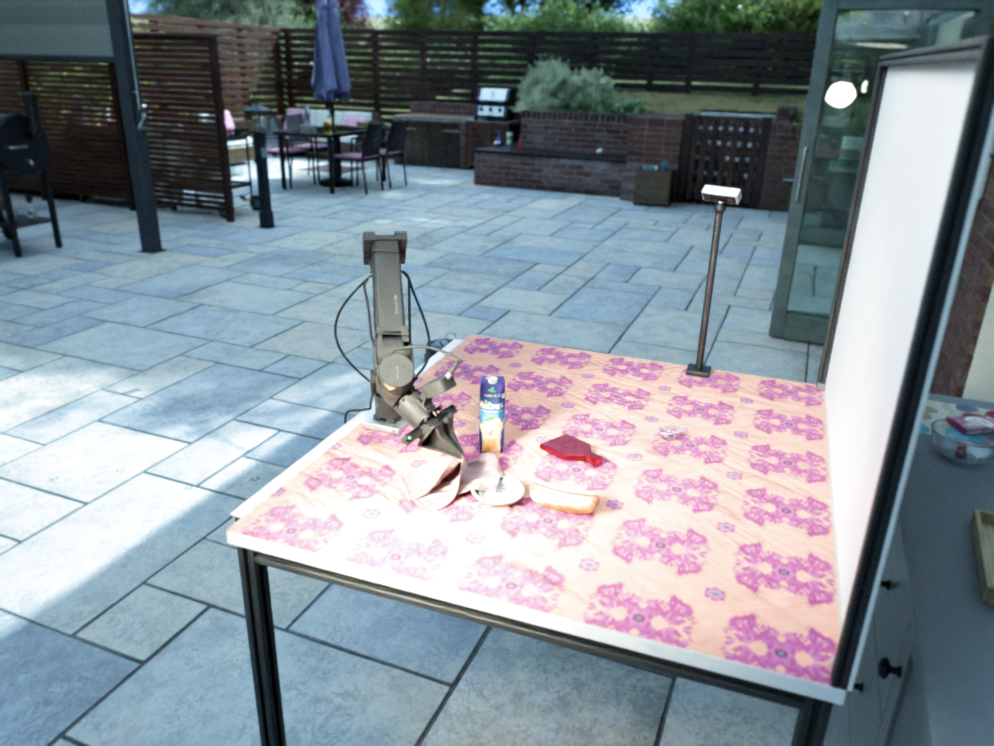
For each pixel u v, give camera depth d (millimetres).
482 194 10207
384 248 1508
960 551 1331
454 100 13592
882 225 1364
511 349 2152
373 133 9798
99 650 2254
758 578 1211
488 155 10769
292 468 1505
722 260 7043
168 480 3165
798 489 1472
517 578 1197
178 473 3219
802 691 1017
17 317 5046
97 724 2004
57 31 6412
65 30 6377
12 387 3996
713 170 9724
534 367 2029
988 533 1375
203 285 5852
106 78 8120
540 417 1744
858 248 1685
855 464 1234
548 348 2167
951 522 1417
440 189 10510
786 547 1292
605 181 10275
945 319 804
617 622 1108
